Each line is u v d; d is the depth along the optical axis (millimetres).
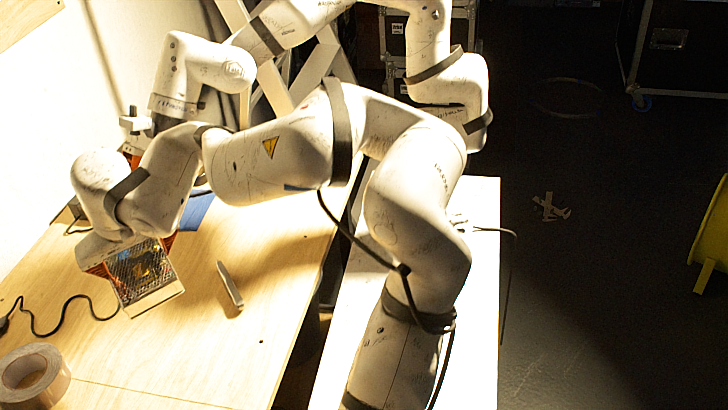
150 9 1854
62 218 1516
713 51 2851
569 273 2343
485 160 2927
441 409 1077
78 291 1320
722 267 2086
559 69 3562
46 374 1097
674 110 3163
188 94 981
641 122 3096
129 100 1796
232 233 1434
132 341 1206
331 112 648
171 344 1195
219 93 2374
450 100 1205
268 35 1073
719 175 2735
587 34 3892
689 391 1921
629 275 2315
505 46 3813
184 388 1116
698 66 2914
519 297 2269
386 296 710
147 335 1216
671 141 2956
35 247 1439
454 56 1170
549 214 2589
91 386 1129
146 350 1187
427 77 1174
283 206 1498
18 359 1128
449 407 1079
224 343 1190
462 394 1097
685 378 1958
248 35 1081
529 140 3032
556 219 2561
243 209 1499
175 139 804
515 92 3381
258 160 648
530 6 4265
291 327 1211
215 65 971
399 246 601
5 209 1362
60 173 1533
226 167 675
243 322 1228
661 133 3012
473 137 1223
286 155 627
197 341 1198
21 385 1138
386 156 652
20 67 1365
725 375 1954
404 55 2527
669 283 2271
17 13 1323
